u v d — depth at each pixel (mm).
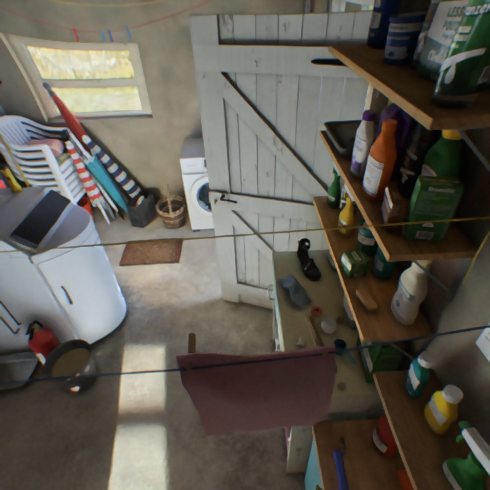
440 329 1039
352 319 1504
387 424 1186
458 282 933
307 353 588
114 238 3619
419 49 898
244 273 2605
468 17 601
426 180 805
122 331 2654
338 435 1285
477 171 845
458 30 618
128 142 3634
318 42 1504
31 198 2173
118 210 3875
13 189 2221
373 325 1107
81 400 2225
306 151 1836
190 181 3304
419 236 879
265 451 1956
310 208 2030
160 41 3048
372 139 1079
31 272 2002
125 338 2601
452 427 953
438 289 1040
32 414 2174
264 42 1572
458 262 935
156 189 4011
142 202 3658
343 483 1110
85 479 1888
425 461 890
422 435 936
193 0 2874
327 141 1433
